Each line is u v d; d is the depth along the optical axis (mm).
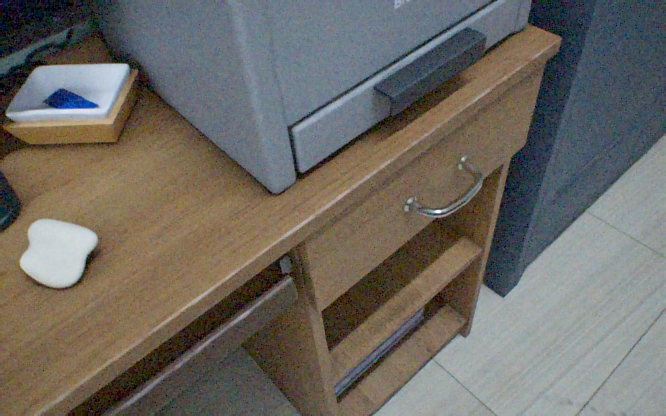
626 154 1288
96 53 723
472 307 1120
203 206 521
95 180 559
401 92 514
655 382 1118
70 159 584
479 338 1217
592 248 1349
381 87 520
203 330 540
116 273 477
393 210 615
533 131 923
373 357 1097
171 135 596
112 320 446
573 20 757
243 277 478
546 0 772
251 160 512
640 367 1142
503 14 612
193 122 589
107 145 594
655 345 1170
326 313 914
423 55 548
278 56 424
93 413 493
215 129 544
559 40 653
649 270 1294
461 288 1109
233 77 438
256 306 535
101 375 421
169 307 449
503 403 1118
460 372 1169
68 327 445
